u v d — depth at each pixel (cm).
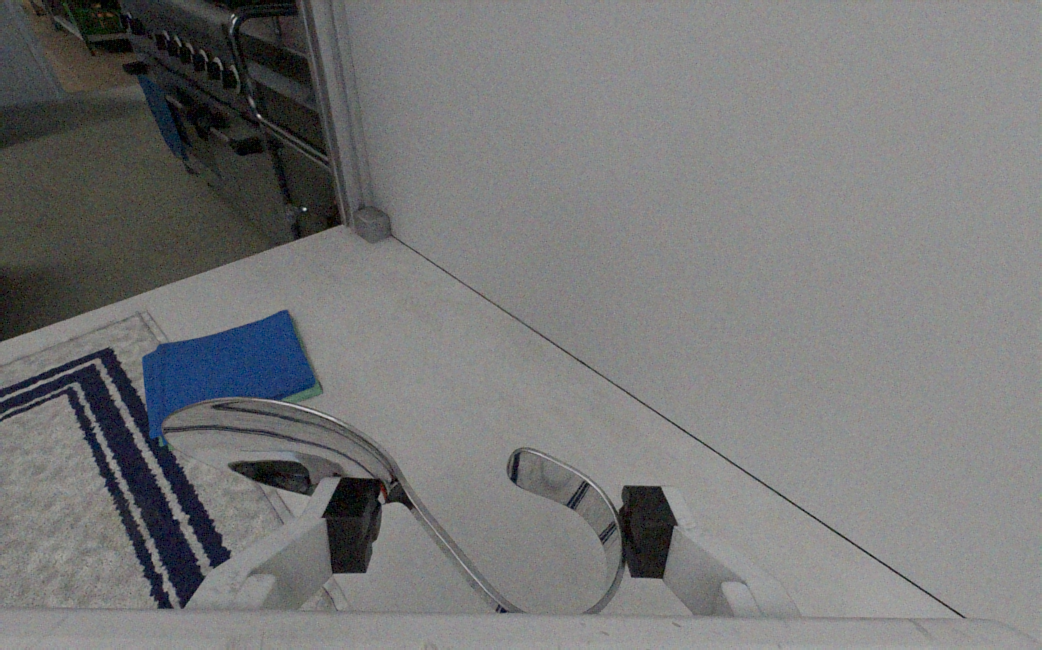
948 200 25.8
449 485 41.2
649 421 47.9
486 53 43.7
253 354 50.4
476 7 42.2
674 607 34.9
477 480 41.7
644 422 47.8
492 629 7.9
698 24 30.5
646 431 46.9
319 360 51.5
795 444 39.2
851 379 33.6
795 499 41.6
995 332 26.9
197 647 7.4
